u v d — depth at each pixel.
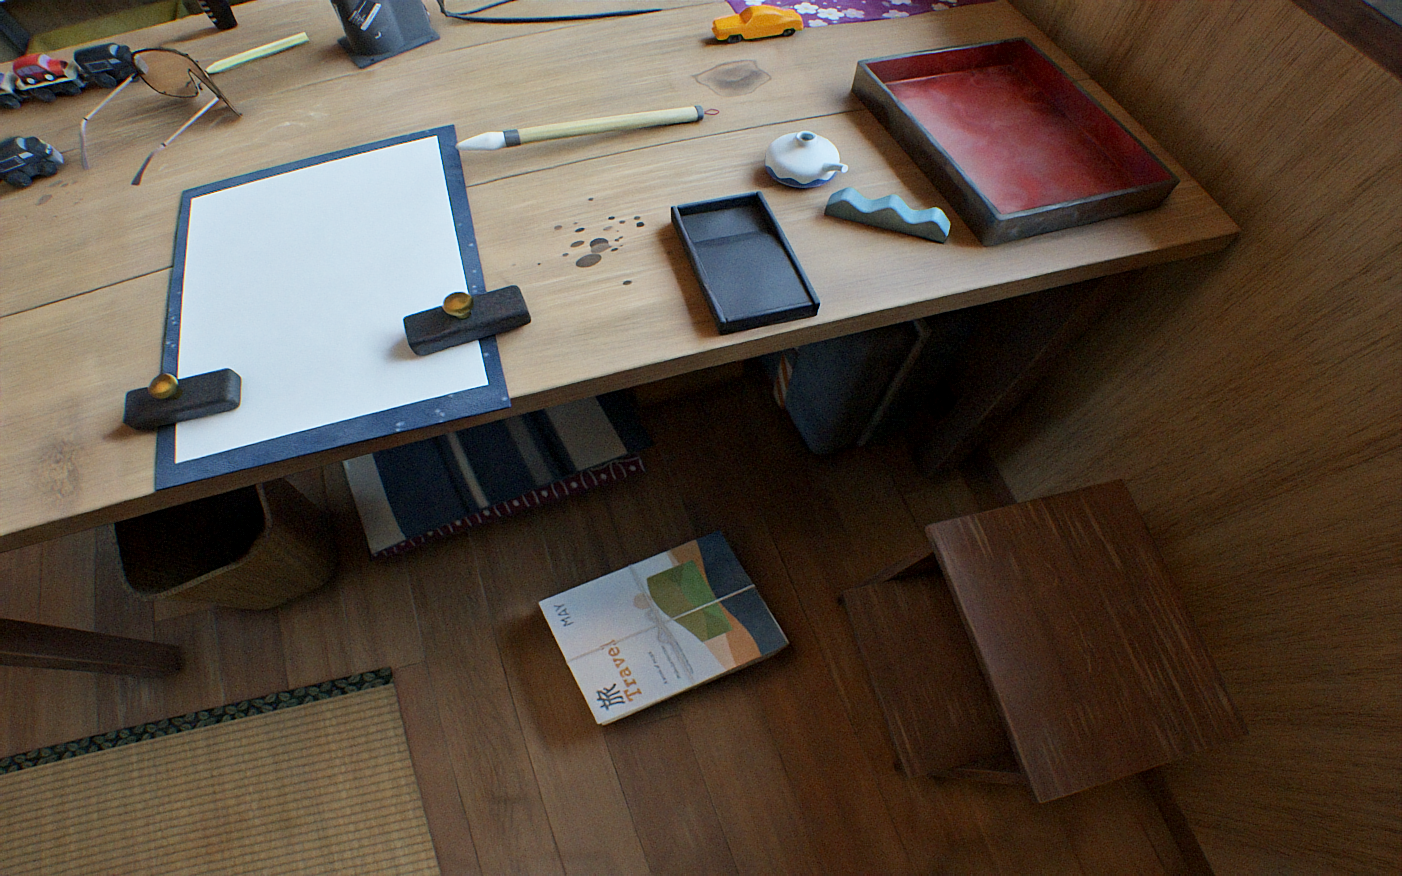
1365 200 0.472
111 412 0.499
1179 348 0.707
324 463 0.506
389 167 0.604
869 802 0.995
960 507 1.203
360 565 1.172
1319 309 0.537
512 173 0.600
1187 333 0.689
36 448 0.486
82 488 0.470
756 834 0.979
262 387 0.501
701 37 0.690
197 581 0.889
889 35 0.691
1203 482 0.731
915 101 0.630
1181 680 0.674
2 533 0.456
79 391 0.509
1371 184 0.465
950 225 0.565
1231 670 0.760
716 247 0.534
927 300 0.534
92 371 0.517
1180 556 0.800
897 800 0.995
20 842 0.959
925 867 0.950
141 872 0.943
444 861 0.962
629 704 0.937
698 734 1.046
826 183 0.587
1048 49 0.683
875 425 1.136
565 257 0.554
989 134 0.609
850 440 1.160
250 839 0.968
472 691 1.078
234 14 0.751
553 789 1.011
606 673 0.956
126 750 1.024
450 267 0.547
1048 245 0.555
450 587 1.154
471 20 0.713
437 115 0.641
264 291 0.543
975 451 1.228
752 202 0.564
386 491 1.101
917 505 1.206
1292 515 0.626
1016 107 0.628
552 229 0.568
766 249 0.533
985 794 0.994
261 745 1.032
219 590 0.956
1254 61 0.512
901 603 0.928
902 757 0.839
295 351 0.515
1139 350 0.766
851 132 0.617
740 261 0.528
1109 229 0.564
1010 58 0.652
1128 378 0.800
